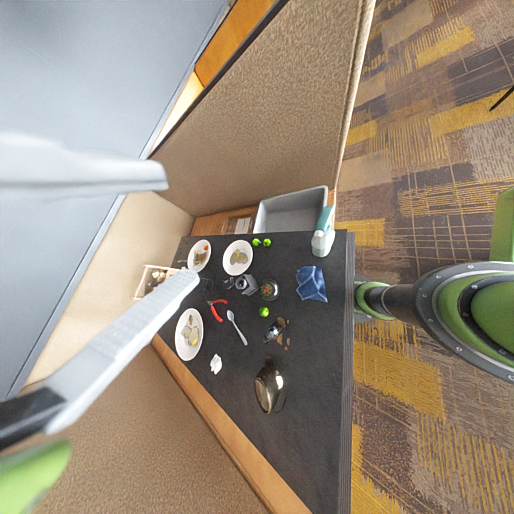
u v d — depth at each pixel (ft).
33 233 2.622
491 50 3.047
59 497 1.481
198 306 2.380
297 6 0.976
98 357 0.196
